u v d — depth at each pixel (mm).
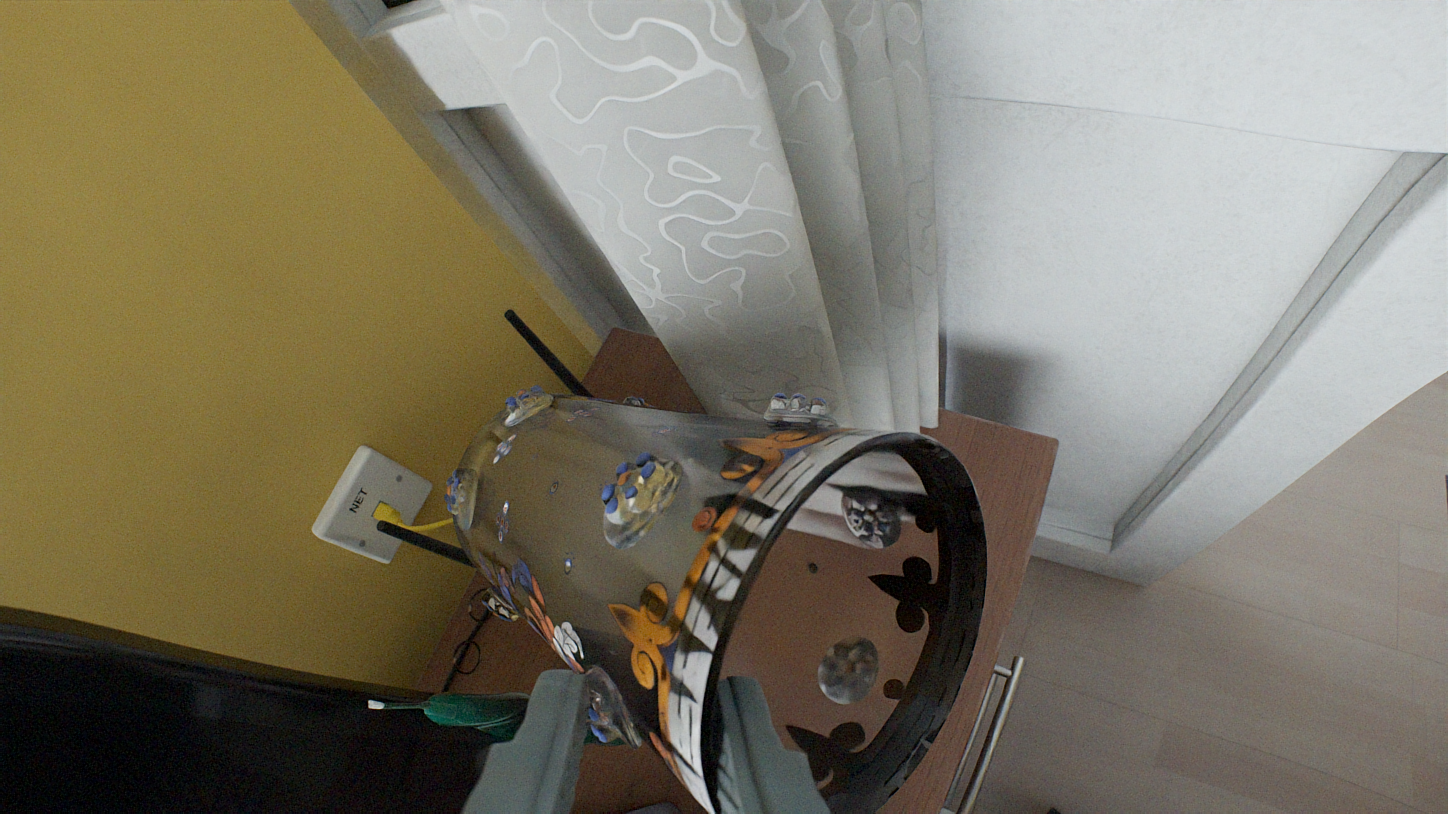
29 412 253
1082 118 293
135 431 306
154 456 319
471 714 232
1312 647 639
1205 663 688
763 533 118
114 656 138
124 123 261
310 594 440
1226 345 378
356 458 444
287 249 368
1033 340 481
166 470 328
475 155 537
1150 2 192
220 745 171
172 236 302
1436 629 592
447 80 418
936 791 339
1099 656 748
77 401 274
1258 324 346
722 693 130
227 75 301
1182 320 381
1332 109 186
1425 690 571
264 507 394
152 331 304
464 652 488
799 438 146
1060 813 631
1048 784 694
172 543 338
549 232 645
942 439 448
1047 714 738
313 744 206
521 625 487
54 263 250
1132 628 748
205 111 297
